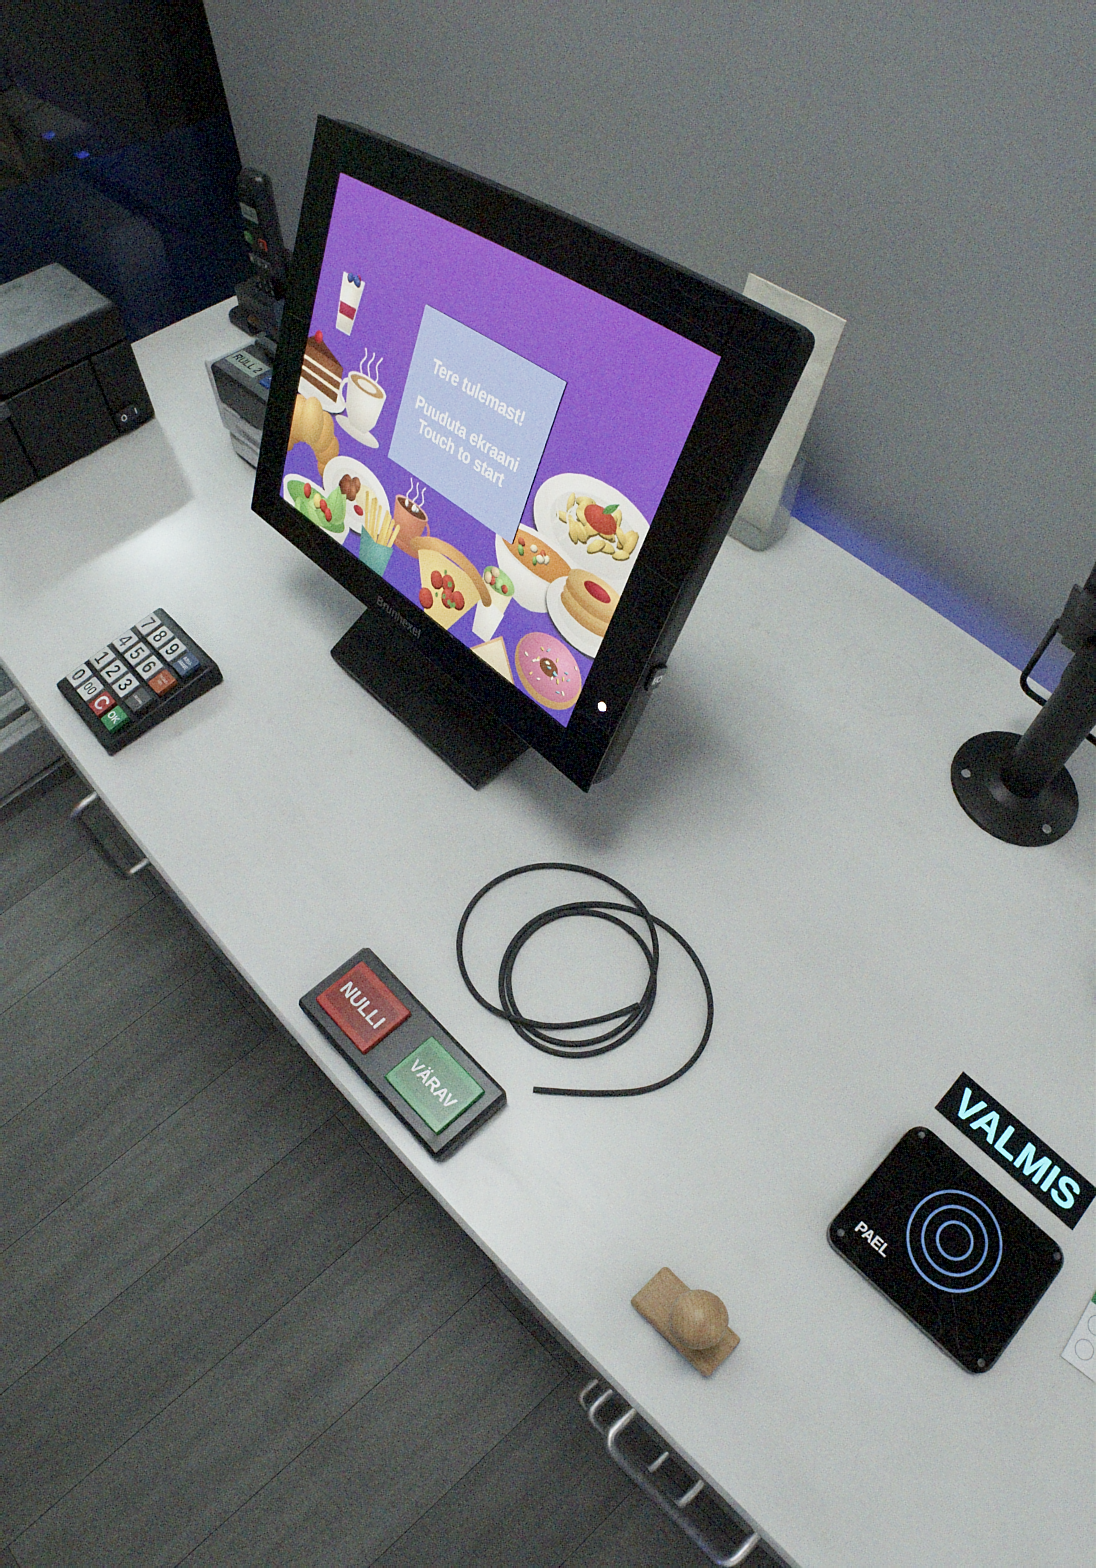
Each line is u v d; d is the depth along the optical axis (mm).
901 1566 447
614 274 442
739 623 790
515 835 681
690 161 739
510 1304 1314
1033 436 684
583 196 847
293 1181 1399
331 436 628
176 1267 1325
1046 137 538
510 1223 544
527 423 513
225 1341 1274
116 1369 1246
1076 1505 460
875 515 858
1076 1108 579
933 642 786
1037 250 588
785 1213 548
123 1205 1369
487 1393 1249
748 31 627
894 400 759
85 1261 1322
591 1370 866
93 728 711
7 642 774
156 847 671
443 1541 1147
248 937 636
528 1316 1306
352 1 875
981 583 816
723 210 751
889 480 819
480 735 695
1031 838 680
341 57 941
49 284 840
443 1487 1183
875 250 677
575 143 809
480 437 539
